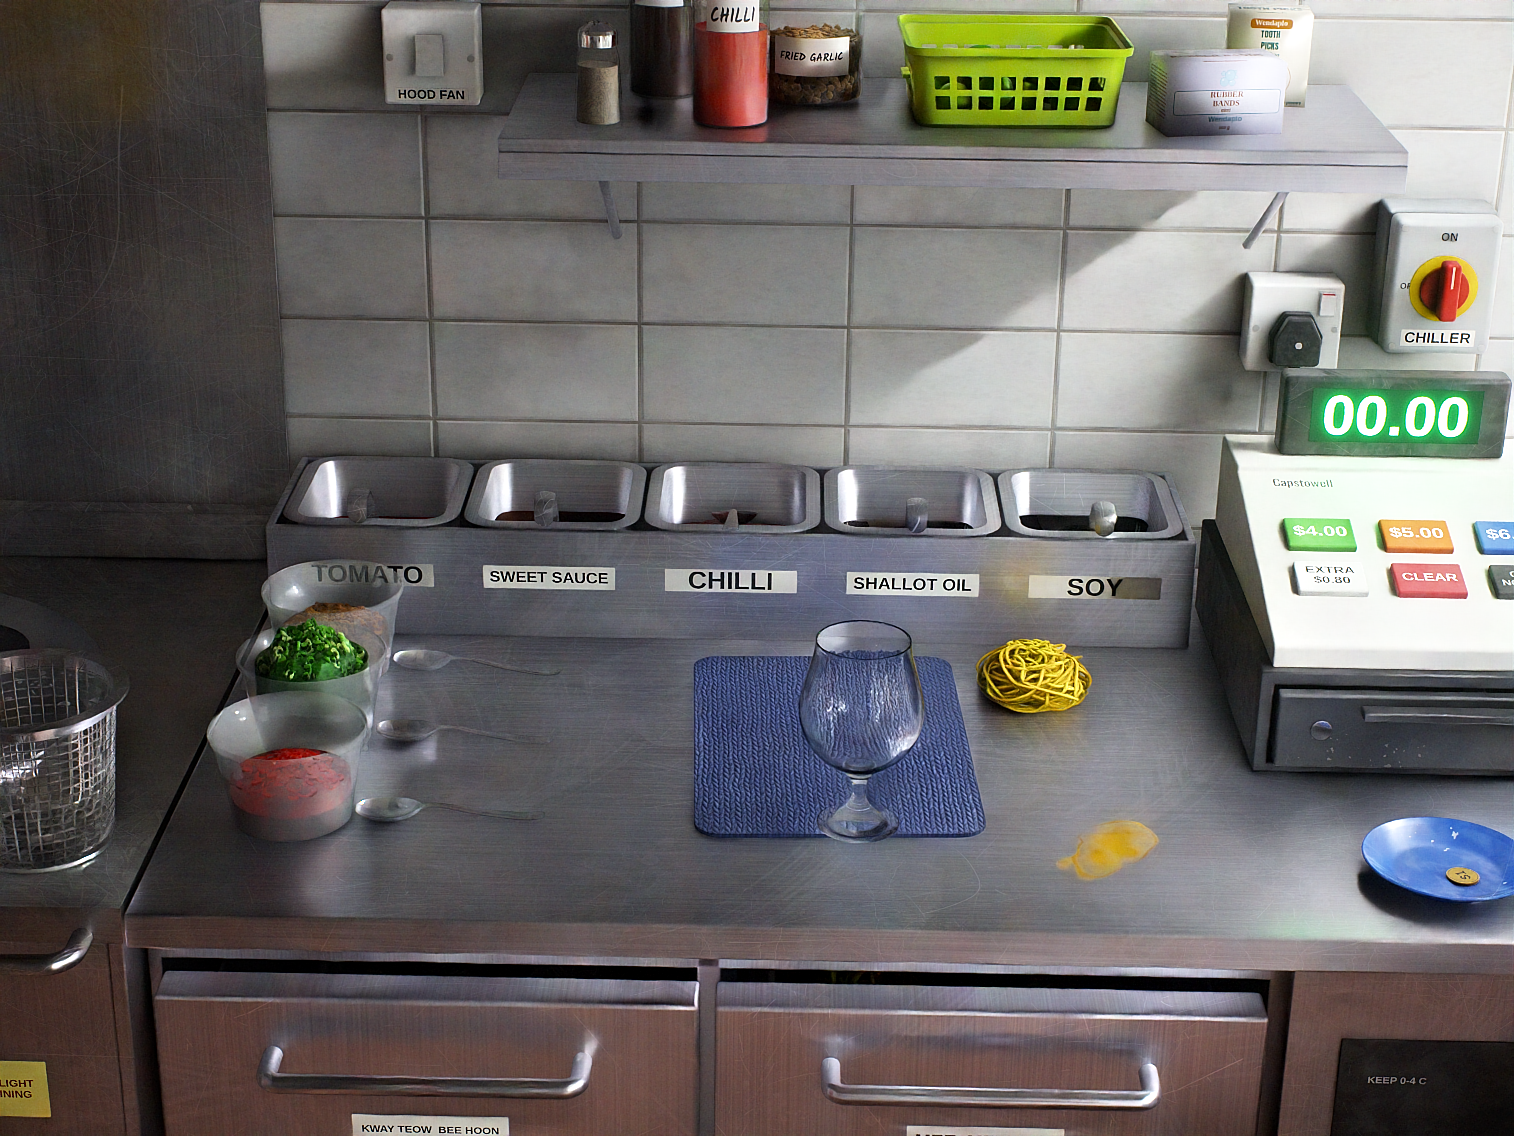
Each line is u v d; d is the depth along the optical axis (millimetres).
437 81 2312
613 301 2436
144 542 2505
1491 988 1902
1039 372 2456
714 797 2060
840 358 2454
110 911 1897
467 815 2036
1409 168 2373
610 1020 1926
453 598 2340
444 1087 1900
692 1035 1930
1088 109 2224
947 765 2117
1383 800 2079
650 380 2466
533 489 2475
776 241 2410
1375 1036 1920
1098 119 2157
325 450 2500
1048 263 2414
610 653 2323
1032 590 2326
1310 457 2283
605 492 2474
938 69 2134
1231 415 2469
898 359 2453
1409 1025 1915
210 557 2509
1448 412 2265
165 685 2250
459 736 2165
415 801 2033
